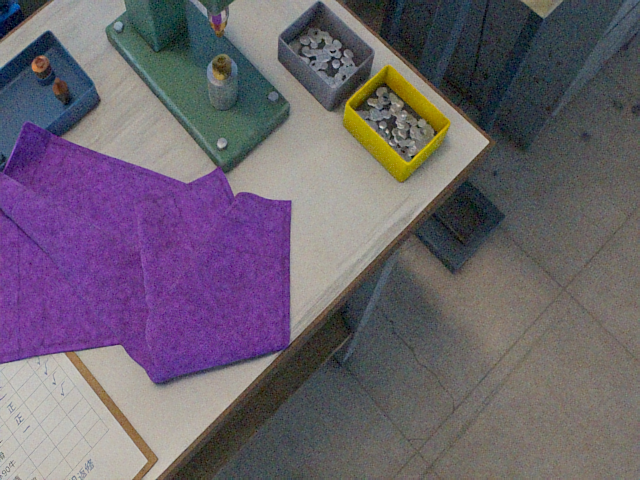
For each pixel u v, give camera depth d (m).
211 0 0.552
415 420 1.346
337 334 1.193
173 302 0.618
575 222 1.458
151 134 0.735
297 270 0.663
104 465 0.612
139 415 0.628
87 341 0.654
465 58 1.513
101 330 0.657
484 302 1.416
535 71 1.365
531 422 1.323
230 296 0.636
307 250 0.669
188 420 0.622
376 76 0.691
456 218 1.427
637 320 1.371
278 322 0.634
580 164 1.504
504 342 1.383
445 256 1.428
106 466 0.611
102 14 0.801
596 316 1.383
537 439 1.311
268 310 0.638
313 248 0.670
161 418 0.625
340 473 1.325
